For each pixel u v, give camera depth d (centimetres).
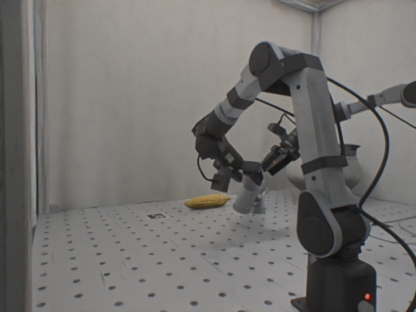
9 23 14.6
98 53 99.2
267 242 68.0
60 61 93.4
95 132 100.0
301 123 41.3
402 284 48.8
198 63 119.4
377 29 124.3
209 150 64.6
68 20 93.7
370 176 127.5
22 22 14.9
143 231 74.7
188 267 53.8
